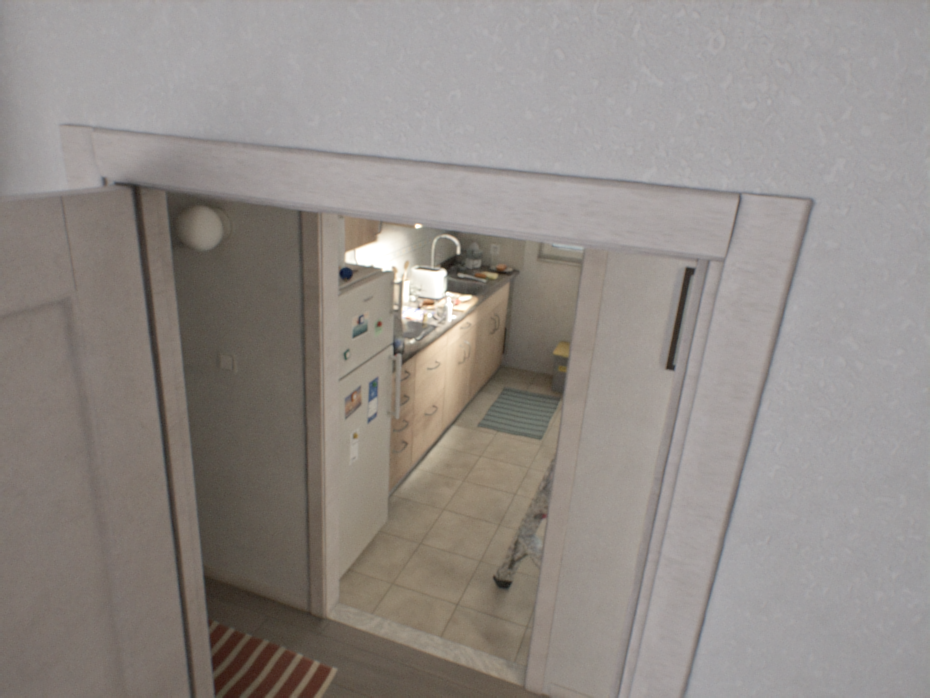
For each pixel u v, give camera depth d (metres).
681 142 0.679
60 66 0.926
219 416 2.701
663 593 0.848
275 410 2.583
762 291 0.685
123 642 1.107
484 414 4.869
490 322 4.955
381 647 2.731
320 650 2.696
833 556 0.765
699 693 0.892
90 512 0.992
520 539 3.013
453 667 2.659
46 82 0.944
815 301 0.683
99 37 0.888
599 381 2.066
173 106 0.882
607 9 0.663
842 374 0.697
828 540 0.761
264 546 2.861
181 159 0.889
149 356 1.033
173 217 2.449
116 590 1.067
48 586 0.939
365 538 3.238
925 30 0.582
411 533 3.465
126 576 1.076
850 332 0.681
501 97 0.728
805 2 0.605
